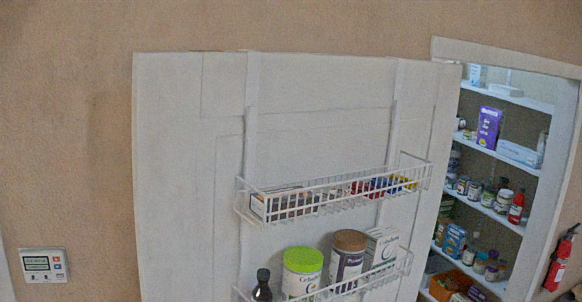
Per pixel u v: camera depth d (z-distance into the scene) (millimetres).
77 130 896
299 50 1045
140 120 692
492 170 2558
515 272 1938
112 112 917
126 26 876
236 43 982
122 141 944
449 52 1205
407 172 1136
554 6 1380
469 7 1210
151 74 682
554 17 1394
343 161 985
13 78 805
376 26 1105
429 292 2749
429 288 2750
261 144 846
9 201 868
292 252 907
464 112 2800
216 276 870
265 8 983
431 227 1285
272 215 780
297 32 1029
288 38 1025
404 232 1208
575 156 1706
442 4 1168
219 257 861
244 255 878
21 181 870
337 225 1033
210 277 867
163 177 743
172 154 742
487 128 2273
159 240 770
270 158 867
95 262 993
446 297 2585
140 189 724
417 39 1166
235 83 775
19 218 888
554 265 1840
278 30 1010
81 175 926
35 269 907
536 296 1943
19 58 799
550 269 1872
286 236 949
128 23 876
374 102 987
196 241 817
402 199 1156
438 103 1133
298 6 1011
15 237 894
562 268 1809
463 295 2528
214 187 813
